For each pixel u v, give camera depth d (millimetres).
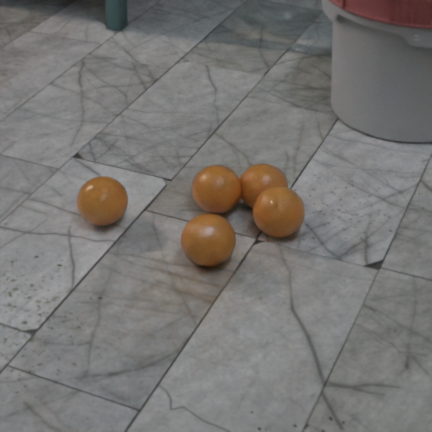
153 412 1032
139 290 1215
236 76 1755
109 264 1262
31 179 1444
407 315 1174
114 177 1449
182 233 1243
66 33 1926
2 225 1337
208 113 1629
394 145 1540
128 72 1767
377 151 1523
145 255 1279
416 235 1322
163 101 1667
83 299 1198
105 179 1312
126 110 1638
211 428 1013
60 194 1408
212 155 1507
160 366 1095
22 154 1508
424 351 1117
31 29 1945
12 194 1407
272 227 1283
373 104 1524
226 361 1103
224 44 1881
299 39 1905
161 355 1111
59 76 1756
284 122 1603
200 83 1729
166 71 1773
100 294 1207
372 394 1057
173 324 1159
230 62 1808
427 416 1027
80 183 1434
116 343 1128
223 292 1212
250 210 1374
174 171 1466
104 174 1457
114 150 1520
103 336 1139
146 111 1635
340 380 1076
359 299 1201
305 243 1305
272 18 2000
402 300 1200
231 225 1341
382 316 1173
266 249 1292
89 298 1200
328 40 1902
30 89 1706
